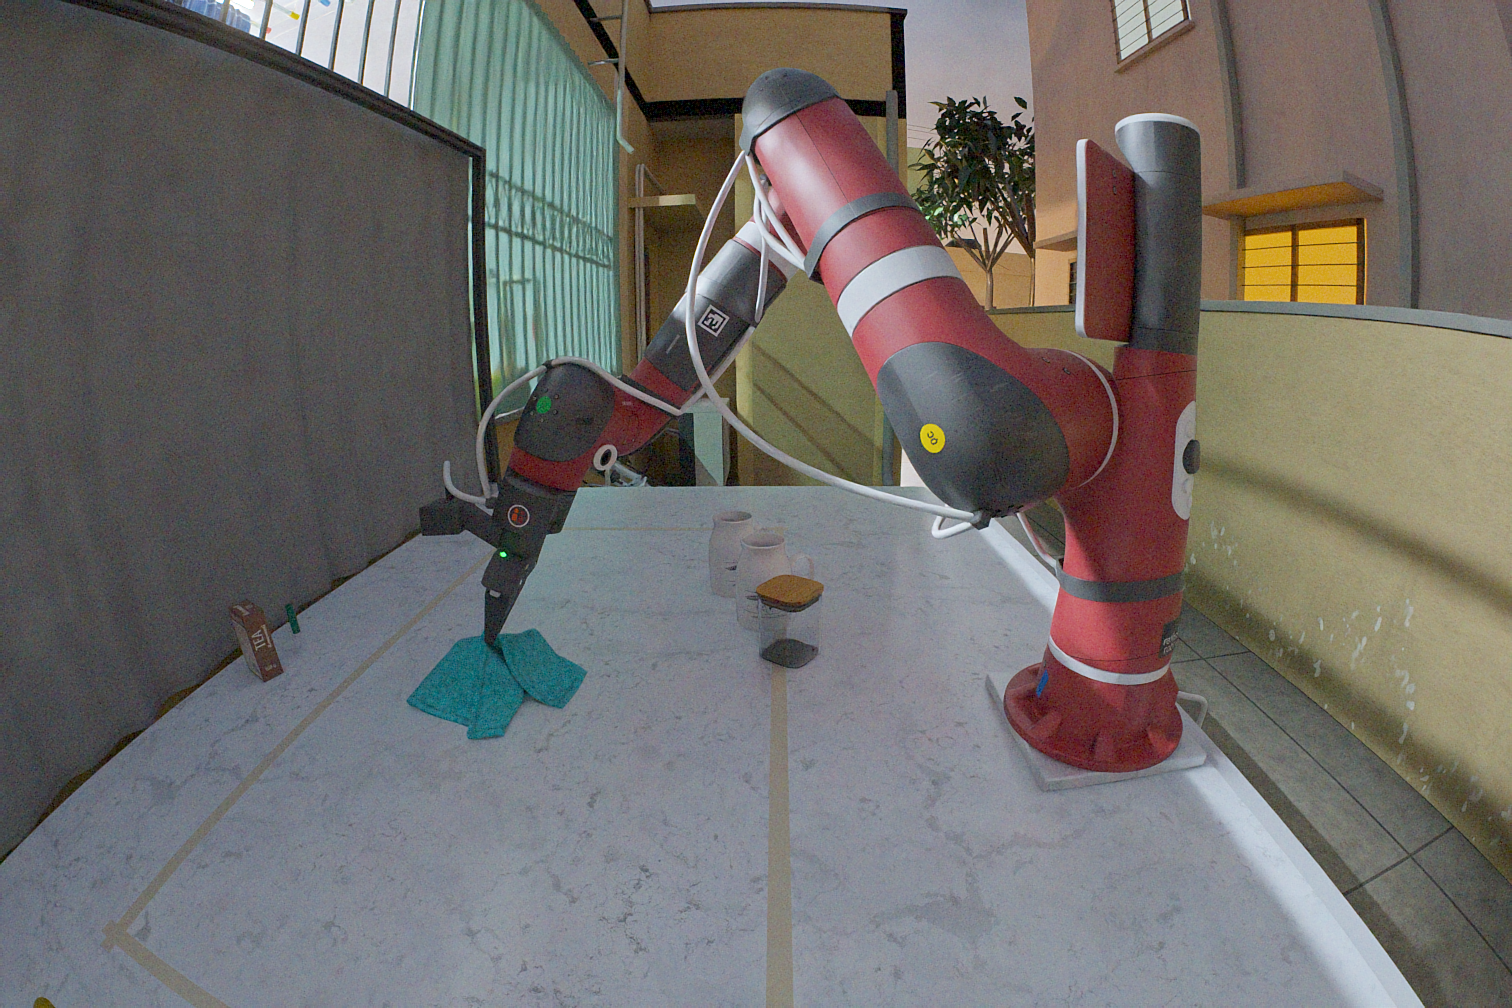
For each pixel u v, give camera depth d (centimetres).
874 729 61.7
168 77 38.2
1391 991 19.9
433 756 53.7
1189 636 229.1
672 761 56.5
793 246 49.7
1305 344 174.8
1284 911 31.2
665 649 78.1
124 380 45.2
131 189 39.2
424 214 116.6
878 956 35.2
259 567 73.2
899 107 384.9
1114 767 49.5
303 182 75.2
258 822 39.2
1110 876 39.6
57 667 33.6
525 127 176.1
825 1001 31.8
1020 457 39.7
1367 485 148.8
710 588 97.3
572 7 207.3
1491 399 92.5
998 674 68.3
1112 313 43.2
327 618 80.8
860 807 50.4
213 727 50.2
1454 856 82.4
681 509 140.2
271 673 62.4
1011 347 41.6
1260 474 208.2
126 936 20.9
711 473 398.3
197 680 57.7
